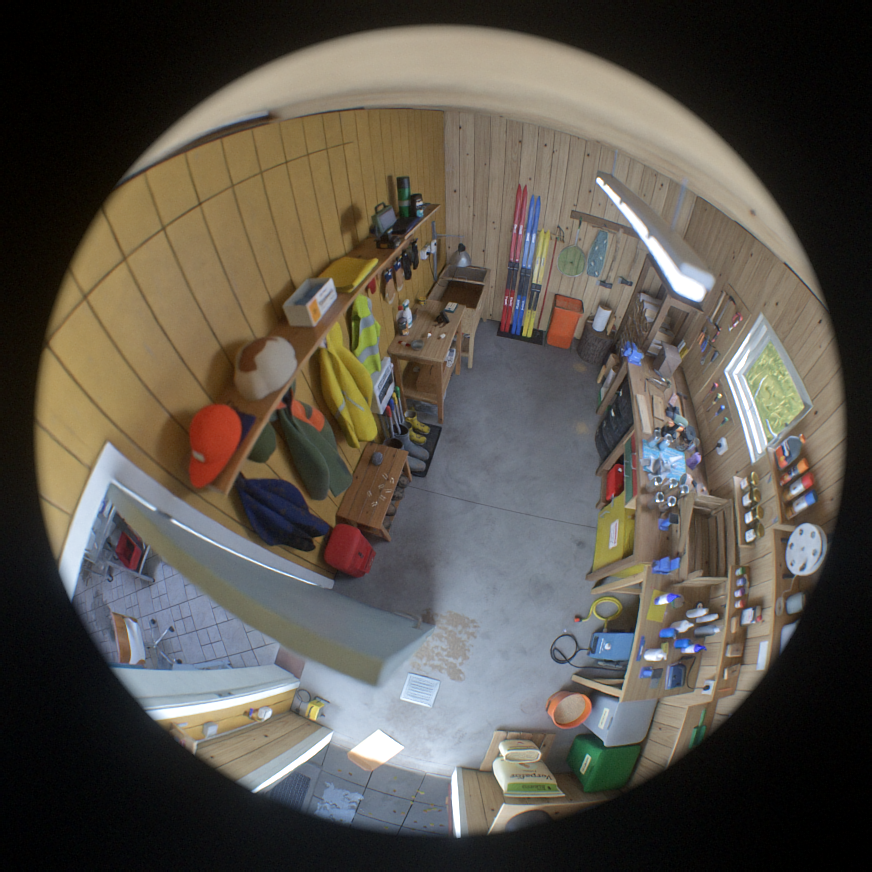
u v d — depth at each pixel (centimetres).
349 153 108.9
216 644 178.9
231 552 104.7
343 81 12.0
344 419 168.6
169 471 73.4
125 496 47.9
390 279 194.5
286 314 106.5
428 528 247.3
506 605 210.8
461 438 293.1
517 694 169.2
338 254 138.6
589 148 176.1
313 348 103.3
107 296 38.1
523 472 272.5
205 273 69.5
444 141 211.2
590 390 323.3
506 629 200.2
